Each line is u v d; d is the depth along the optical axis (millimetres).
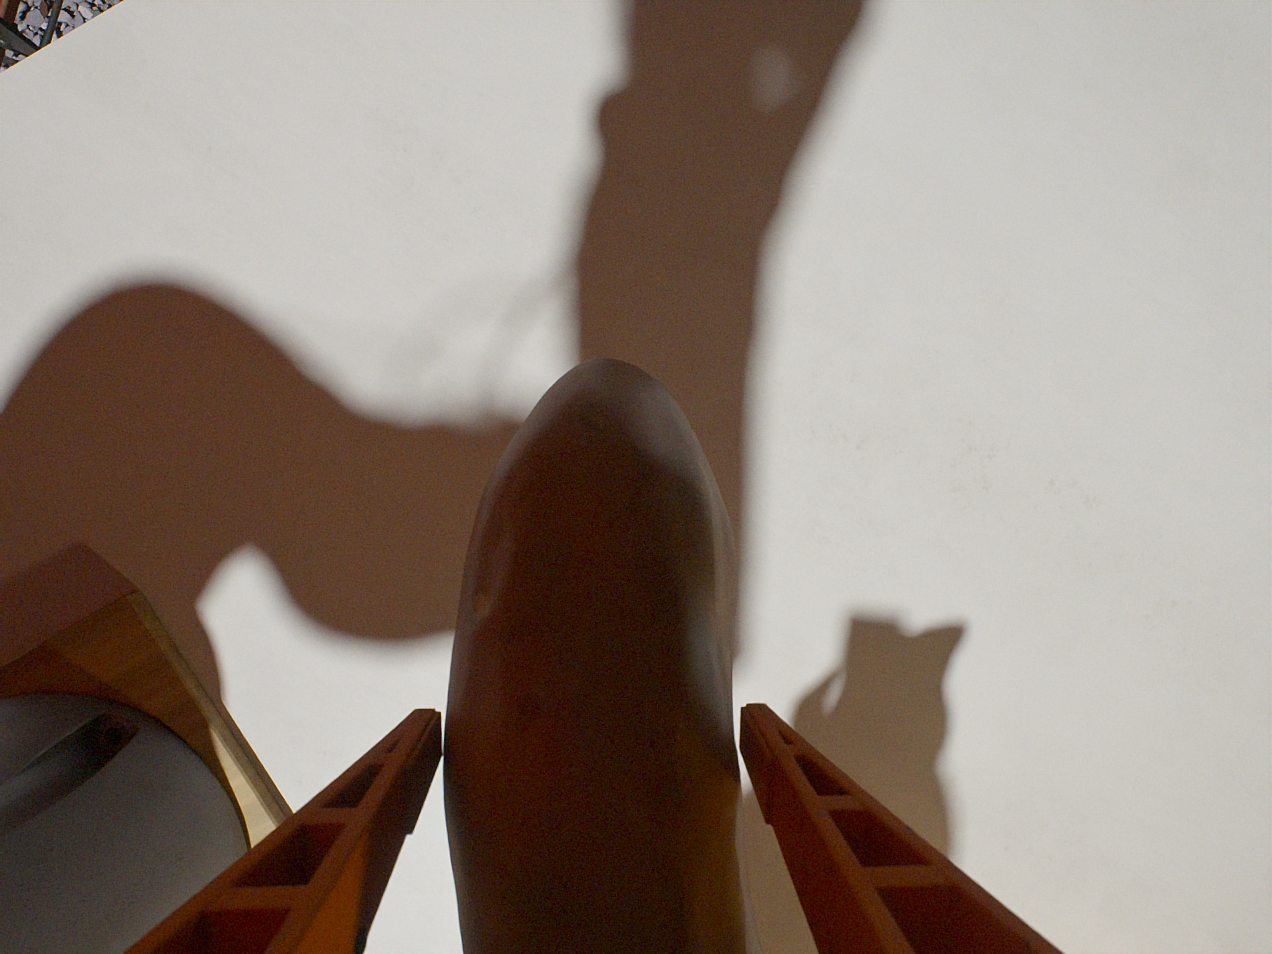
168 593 419
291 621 422
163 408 410
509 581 111
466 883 100
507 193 405
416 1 395
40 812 340
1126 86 409
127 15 392
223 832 403
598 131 403
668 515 117
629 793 96
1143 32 406
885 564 428
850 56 403
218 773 416
